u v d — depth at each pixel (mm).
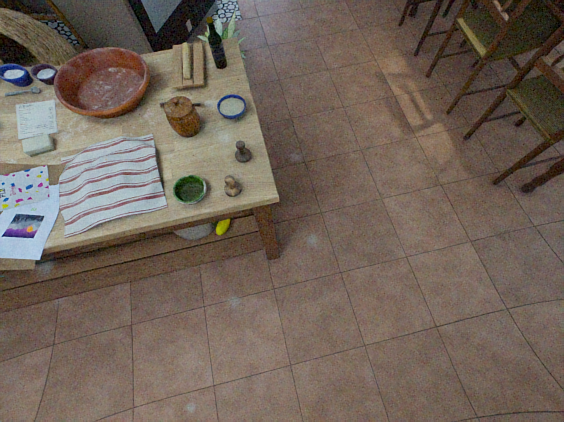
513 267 1742
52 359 1625
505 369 1540
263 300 1709
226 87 1242
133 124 1177
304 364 1572
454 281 1720
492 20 1923
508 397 1496
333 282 1737
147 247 1649
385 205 1926
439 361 1558
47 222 1011
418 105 2250
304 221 1899
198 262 1605
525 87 1697
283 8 2759
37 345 1657
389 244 1820
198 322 1673
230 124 1164
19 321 1712
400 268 1760
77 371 1596
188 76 1208
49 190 1062
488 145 2087
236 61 1301
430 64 2416
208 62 1304
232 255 1614
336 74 2404
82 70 1241
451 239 1821
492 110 1850
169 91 1242
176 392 1539
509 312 1645
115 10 1950
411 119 2199
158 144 1135
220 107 1155
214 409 1503
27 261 974
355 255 1799
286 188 2001
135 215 1017
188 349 1619
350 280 1740
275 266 1786
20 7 2637
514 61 2071
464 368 1543
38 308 1734
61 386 1574
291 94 2335
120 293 1752
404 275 1743
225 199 1032
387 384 1523
